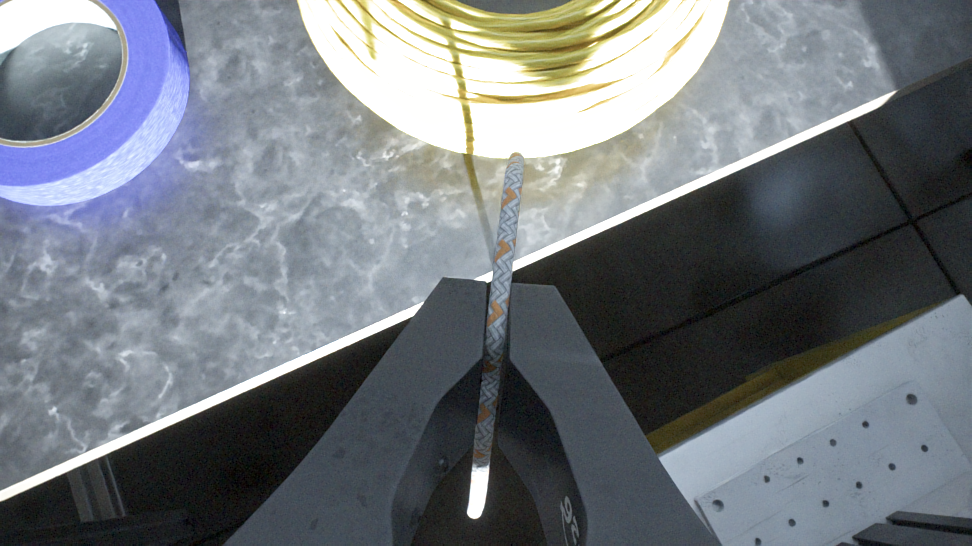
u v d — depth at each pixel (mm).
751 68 360
